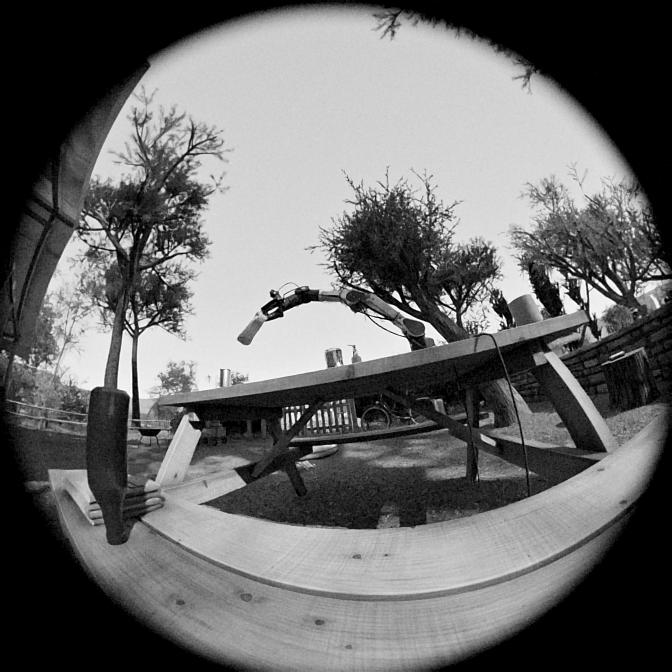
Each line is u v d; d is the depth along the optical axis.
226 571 0.122
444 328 2.673
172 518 0.211
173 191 4.809
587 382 1.577
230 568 0.131
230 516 0.256
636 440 0.094
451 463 1.381
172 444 0.538
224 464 2.296
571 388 0.284
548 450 0.317
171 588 0.074
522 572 0.066
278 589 0.106
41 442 1.167
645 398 0.476
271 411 1.105
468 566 0.100
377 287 3.640
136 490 0.204
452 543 0.141
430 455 1.768
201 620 0.051
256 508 1.018
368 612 0.077
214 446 4.226
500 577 0.072
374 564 0.138
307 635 0.056
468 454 0.994
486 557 0.101
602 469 0.110
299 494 1.214
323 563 0.148
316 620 0.071
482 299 15.689
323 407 5.476
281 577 0.124
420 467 1.474
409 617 0.064
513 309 0.466
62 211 1.122
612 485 0.075
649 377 0.479
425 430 1.125
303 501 1.135
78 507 0.123
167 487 0.427
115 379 4.700
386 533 0.193
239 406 0.862
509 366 0.489
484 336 0.406
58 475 0.179
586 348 1.558
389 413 3.987
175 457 0.516
